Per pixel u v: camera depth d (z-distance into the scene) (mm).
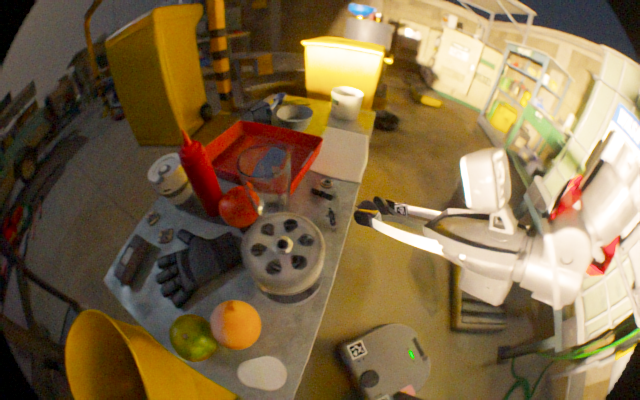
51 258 563
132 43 782
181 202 393
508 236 113
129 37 732
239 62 2541
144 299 263
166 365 270
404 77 3725
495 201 108
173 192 352
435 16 2932
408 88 3137
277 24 4162
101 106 3066
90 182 1207
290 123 606
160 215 396
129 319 619
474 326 697
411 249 1077
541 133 1060
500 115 2052
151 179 315
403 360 569
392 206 293
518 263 94
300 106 678
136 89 1110
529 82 1611
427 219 1225
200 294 298
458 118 2543
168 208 412
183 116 1485
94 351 191
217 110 2071
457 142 1990
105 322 253
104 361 211
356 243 1089
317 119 714
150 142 1569
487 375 537
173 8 803
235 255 340
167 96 1205
